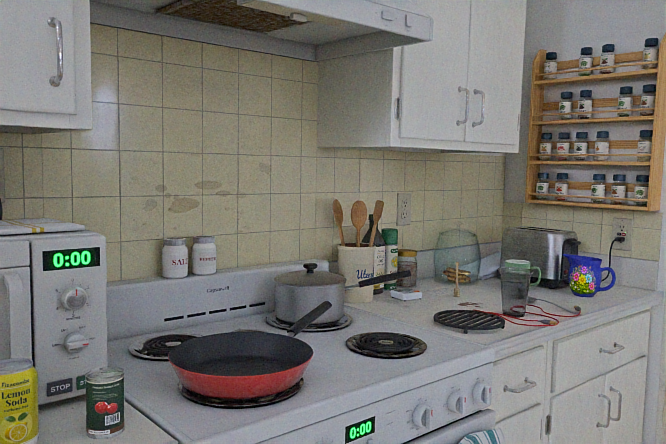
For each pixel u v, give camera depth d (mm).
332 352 1294
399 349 1288
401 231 2082
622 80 2111
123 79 1399
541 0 2324
